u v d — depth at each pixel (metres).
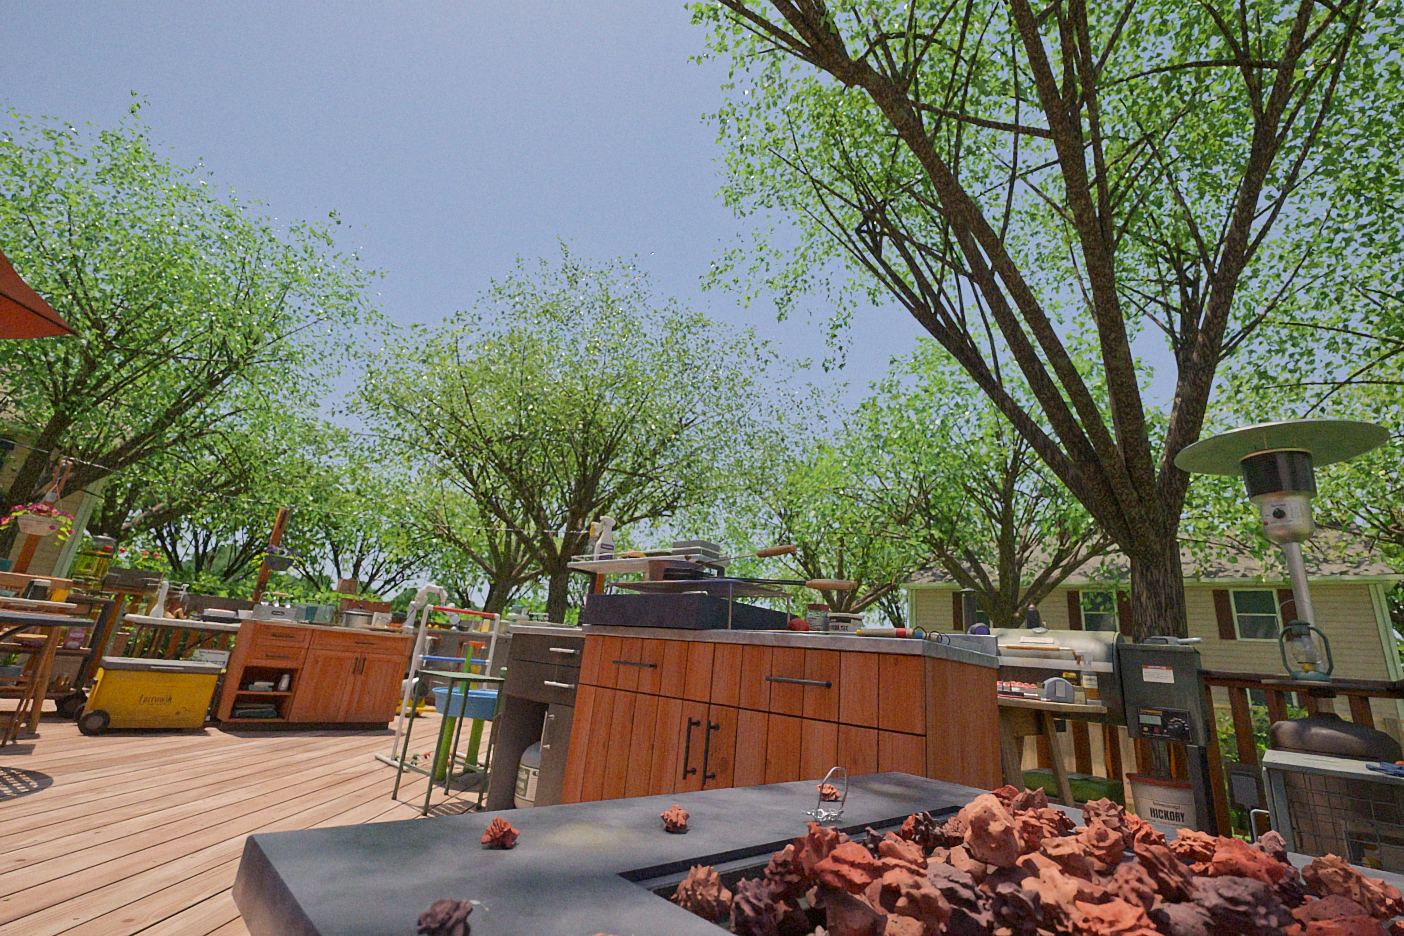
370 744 4.471
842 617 1.688
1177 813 2.800
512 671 2.671
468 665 3.766
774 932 0.374
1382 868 1.632
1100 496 6.253
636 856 0.402
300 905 0.283
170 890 1.794
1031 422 7.269
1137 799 2.926
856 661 1.292
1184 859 0.540
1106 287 5.254
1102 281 5.244
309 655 4.789
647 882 0.375
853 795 0.684
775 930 0.375
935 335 7.736
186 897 1.761
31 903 1.633
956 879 0.341
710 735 1.487
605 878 0.357
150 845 2.122
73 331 3.605
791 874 0.382
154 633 4.873
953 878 0.342
